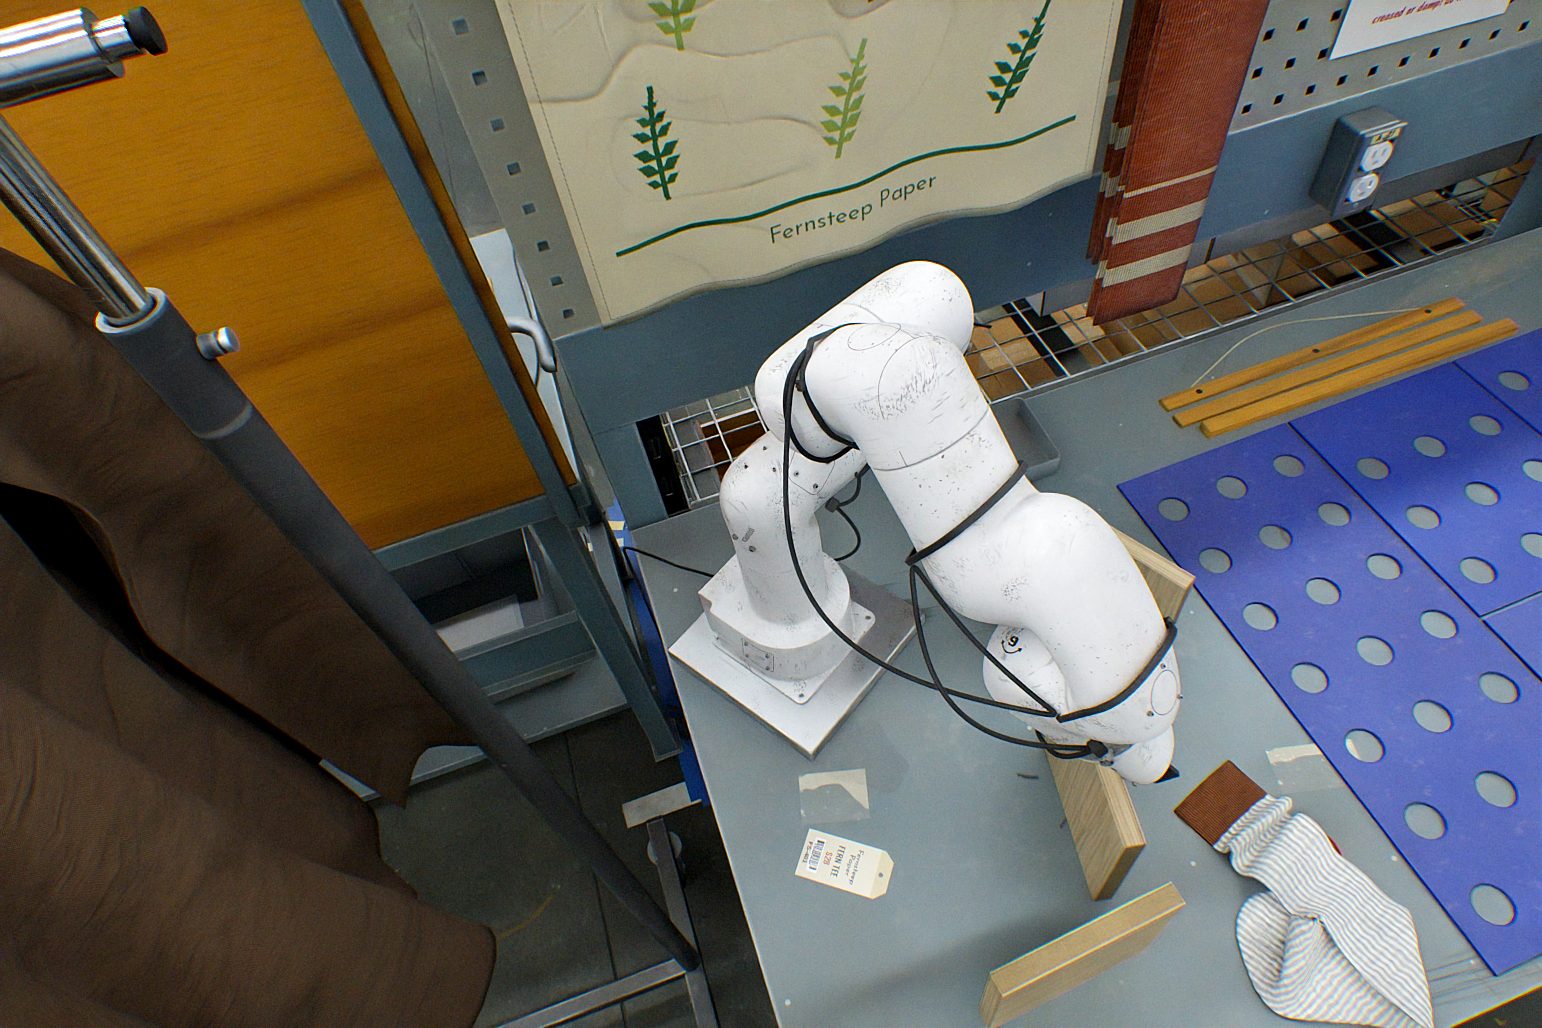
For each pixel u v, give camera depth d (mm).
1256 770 878
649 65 629
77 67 341
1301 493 1056
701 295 907
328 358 939
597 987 1626
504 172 752
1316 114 991
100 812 449
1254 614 976
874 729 945
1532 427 1078
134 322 422
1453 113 1059
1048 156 787
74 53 338
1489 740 866
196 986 505
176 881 486
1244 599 983
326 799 846
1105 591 522
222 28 700
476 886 1757
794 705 950
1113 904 821
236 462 490
